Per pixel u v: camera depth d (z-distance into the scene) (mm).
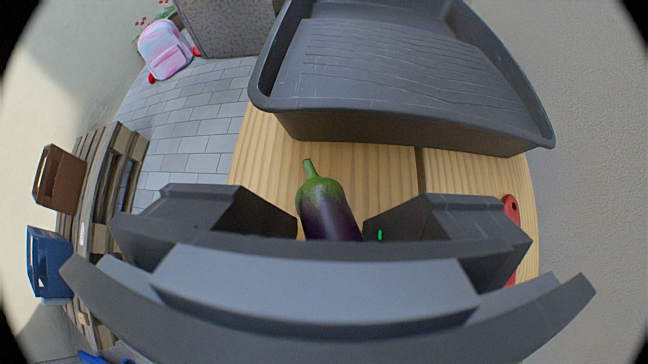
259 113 177
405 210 57
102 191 621
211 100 918
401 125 128
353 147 166
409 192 156
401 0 231
